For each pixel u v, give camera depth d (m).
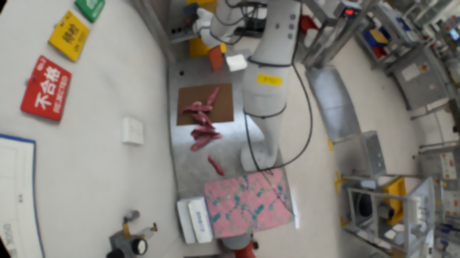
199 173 0.665
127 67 0.435
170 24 0.749
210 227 0.577
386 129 1.534
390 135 1.509
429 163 1.100
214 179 0.658
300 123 1.558
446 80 0.858
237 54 0.848
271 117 0.262
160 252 0.369
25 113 0.101
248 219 0.606
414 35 1.007
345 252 1.129
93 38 0.261
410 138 1.489
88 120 0.251
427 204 0.526
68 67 0.193
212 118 0.734
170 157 0.701
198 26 0.449
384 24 1.267
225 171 0.668
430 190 0.556
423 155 1.207
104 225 0.218
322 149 1.477
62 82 0.171
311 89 1.655
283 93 0.237
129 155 0.391
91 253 0.153
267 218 0.606
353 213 1.097
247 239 0.926
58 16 0.141
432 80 1.050
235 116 0.740
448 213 0.700
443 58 0.881
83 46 0.230
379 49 1.667
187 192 0.639
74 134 0.206
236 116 0.740
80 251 0.134
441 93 0.948
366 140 1.018
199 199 0.572
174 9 0.798
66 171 0.170
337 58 1.835
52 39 0.134
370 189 1.158
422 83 1.226
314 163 1.438
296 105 1.615
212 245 0.927
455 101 0.780
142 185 0.417
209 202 0.627
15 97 0.082
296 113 1.589
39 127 0.127
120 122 0.375
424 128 1.532
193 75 0.808
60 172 0.156
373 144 1.008
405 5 1.958
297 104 1.619
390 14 1.186
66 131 0.186
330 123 1.533
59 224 0.120
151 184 0.472
